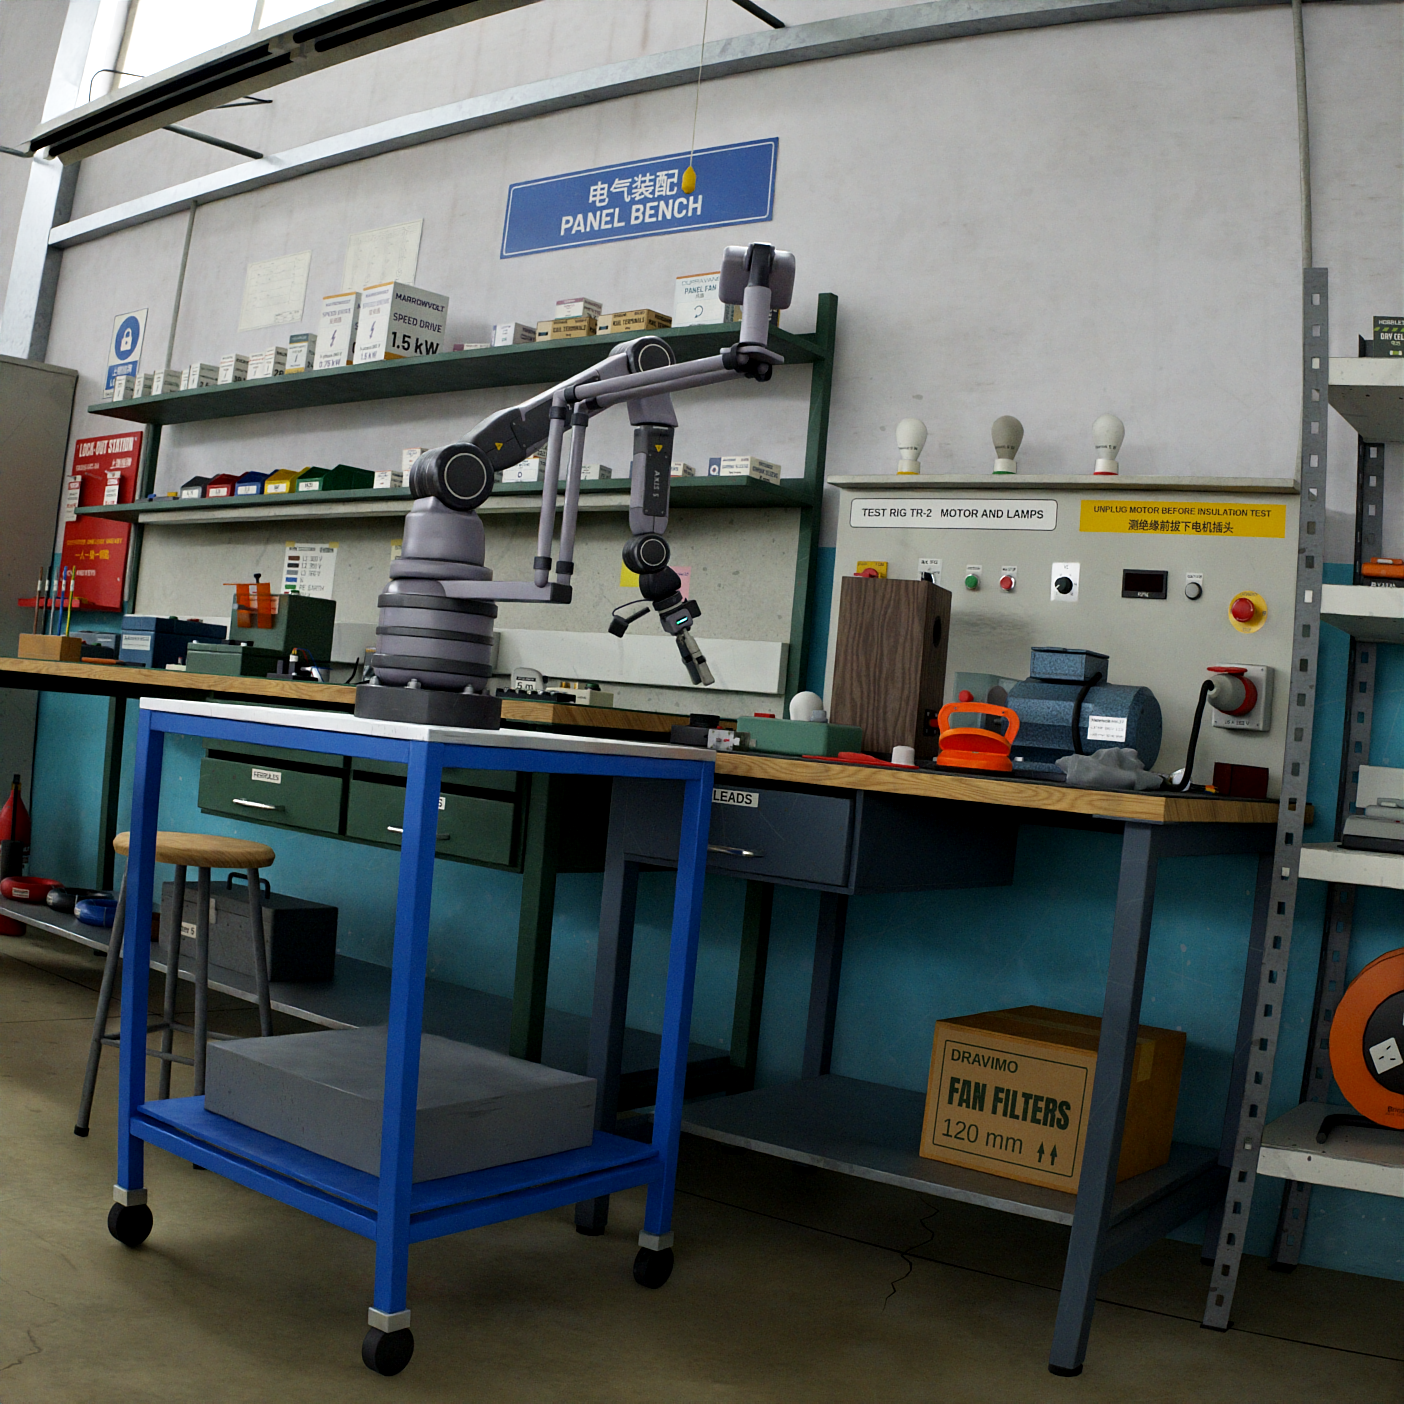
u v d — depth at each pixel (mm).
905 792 2192
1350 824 2244
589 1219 2536
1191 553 2596
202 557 4393
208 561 4374
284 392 3982
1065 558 2739
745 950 3158
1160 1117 2432
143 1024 2183
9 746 4937
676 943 2300
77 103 5129
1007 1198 2236
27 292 5180
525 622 3624
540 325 3389
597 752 2095
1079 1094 2277
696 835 2290
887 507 2961
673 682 3320
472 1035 3115
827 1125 2632
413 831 1849
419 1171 1996
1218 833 2254
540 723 2599
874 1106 2802
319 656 3733
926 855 2440
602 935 2549
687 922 2290
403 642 2173
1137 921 2017
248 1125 2152
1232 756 2536
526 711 2618
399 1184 1849
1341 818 2532
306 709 2987
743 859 2374
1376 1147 2184
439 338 3723
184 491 4099
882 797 2321
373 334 3643
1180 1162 2487
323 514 3784
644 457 2392
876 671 2664
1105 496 2697
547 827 2638
